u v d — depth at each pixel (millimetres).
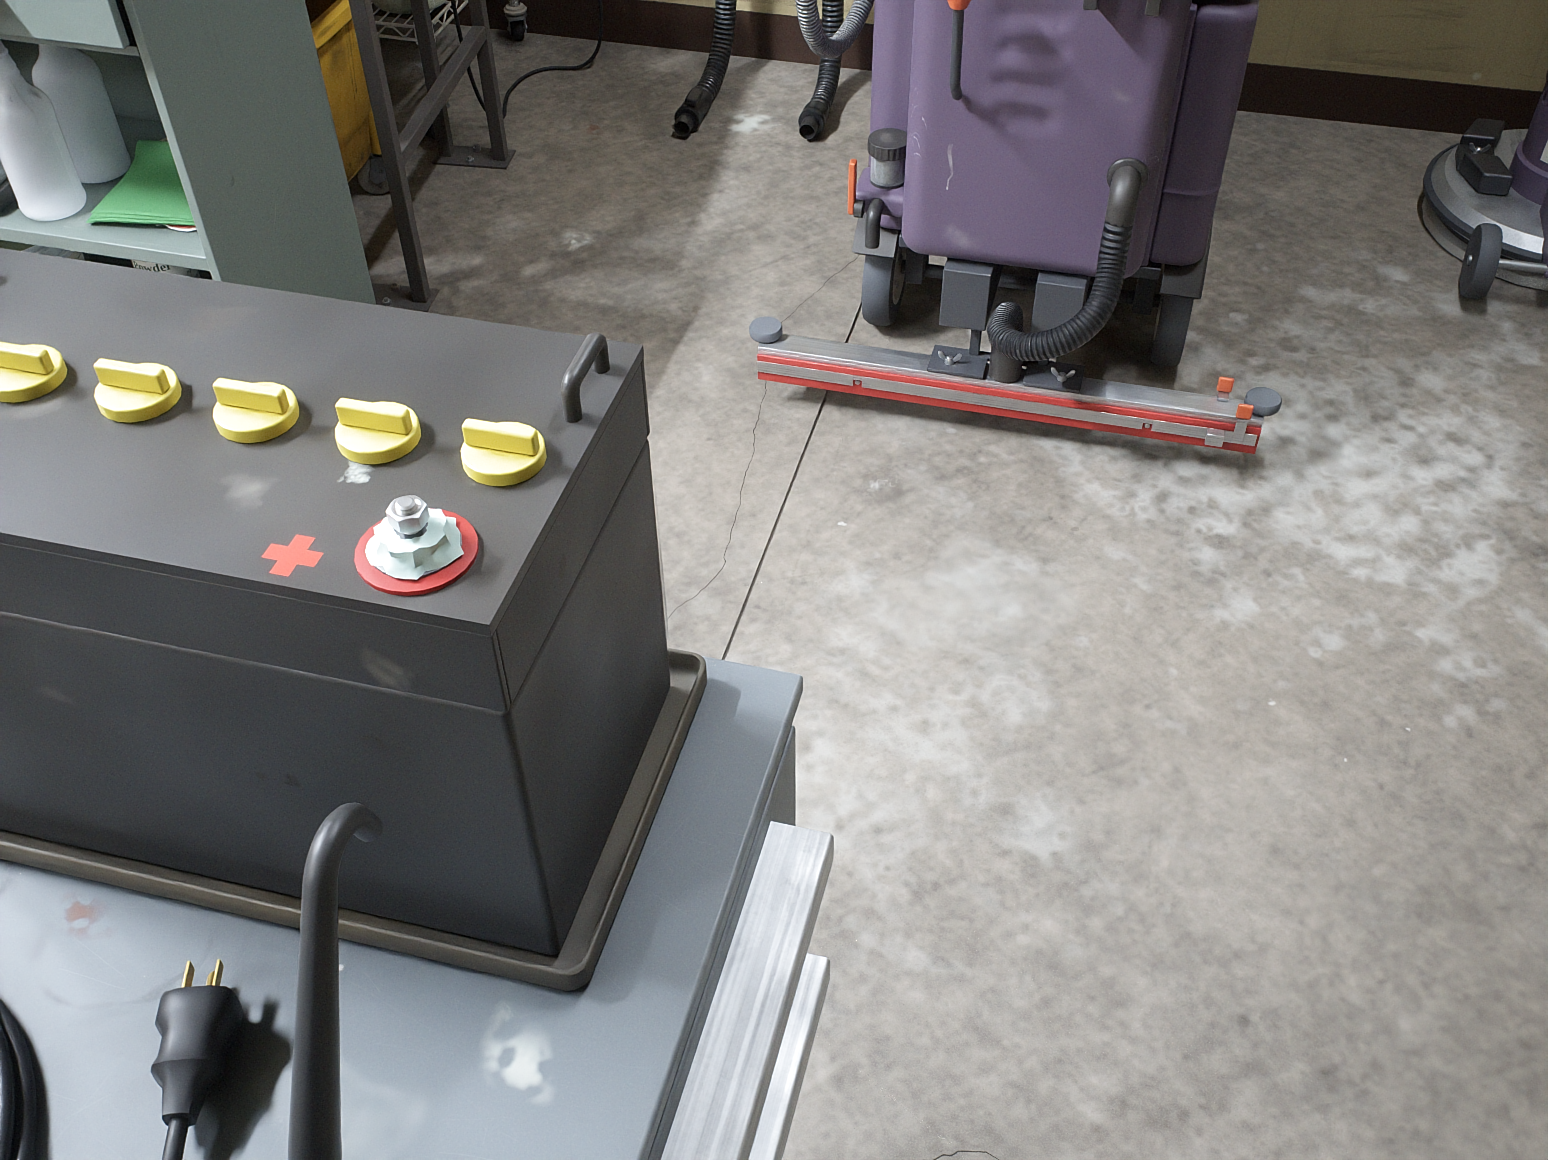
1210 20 2002
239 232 2032
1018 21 1876
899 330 2545
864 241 2370
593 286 2648
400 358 644
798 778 1872
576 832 678
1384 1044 1611
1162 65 1869
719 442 2339
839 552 2160
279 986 683
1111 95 1908
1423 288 2614
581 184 2895
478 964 679
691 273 2674
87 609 589
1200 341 2512
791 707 798
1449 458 2292
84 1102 645
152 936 702
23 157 2015
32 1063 658
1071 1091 1577
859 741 1913
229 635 576
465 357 644
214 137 1941
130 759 660
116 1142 632
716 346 2518
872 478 2275
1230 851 1788
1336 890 1748
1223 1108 1562
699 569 2139
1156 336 2359
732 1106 680
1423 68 2927
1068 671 1994
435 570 545
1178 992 1657
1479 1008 1640
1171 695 1962
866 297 2441
